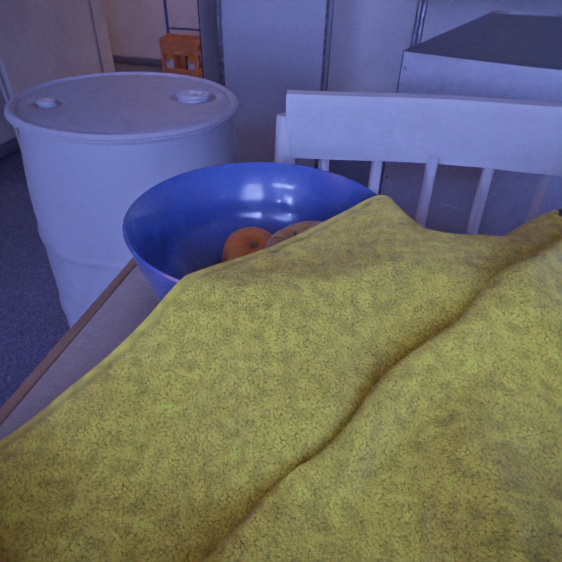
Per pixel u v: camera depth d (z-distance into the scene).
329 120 0.583
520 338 0.291
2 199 2.229
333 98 0.568
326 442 0.276
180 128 0.899
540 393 0.283
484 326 0.292
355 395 0.291
